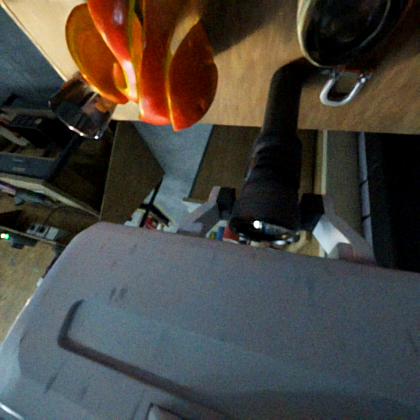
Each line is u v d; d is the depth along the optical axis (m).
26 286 1.503
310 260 0.072
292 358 0.054
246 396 0.052
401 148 0.330
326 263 0.071
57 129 1.681
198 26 0.113
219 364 0.057
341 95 0.158
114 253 0.087
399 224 0.278
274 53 0.143
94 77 0.134
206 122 0.222
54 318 0.071
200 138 1.661
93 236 0.096
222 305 0.066
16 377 0.060
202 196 0.812
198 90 0.123
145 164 2.008
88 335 0.068
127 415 0.051
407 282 0.062
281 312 0.062
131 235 0.092
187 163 2.081
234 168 0.846
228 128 0.959
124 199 1.788
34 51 1.297
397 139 0.338
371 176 0.353
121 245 0.089
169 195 3.093
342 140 0.663
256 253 0.077
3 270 1.605
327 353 0.054
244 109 0.193
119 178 1.680
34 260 1.595
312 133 0.856
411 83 0.138
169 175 2.451
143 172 1.998
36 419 0.054
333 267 0.069
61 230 1.354
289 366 0.055
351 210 0.554
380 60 0.131
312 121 0.186
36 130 1.833
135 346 0.064
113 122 1.769
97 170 1.932
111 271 0.081
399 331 0.054
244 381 0.054
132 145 1.768
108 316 0.071
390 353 0.052
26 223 1.788
